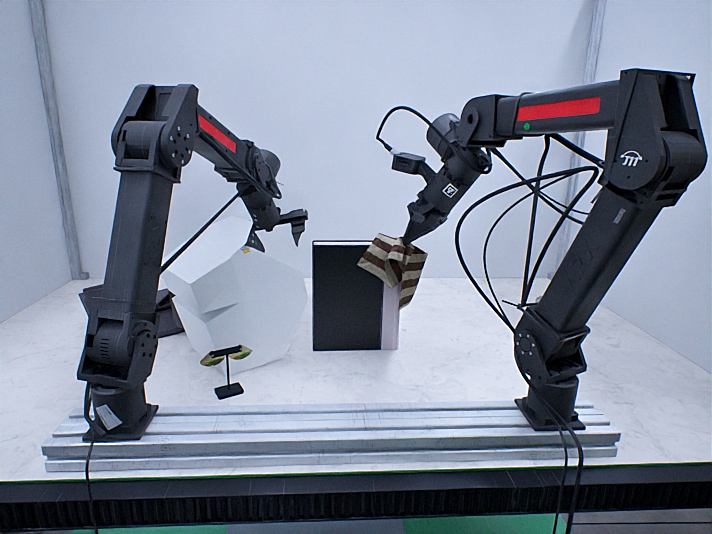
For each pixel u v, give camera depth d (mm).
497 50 1202
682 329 917
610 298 1147
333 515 574
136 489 556
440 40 1187
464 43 1192
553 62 1219
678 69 929
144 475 574
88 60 1149
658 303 983
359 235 1317
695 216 886
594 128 515
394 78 1205
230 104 1198
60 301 1127
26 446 621
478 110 653
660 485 588
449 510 582
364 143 1247
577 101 524
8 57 1021
